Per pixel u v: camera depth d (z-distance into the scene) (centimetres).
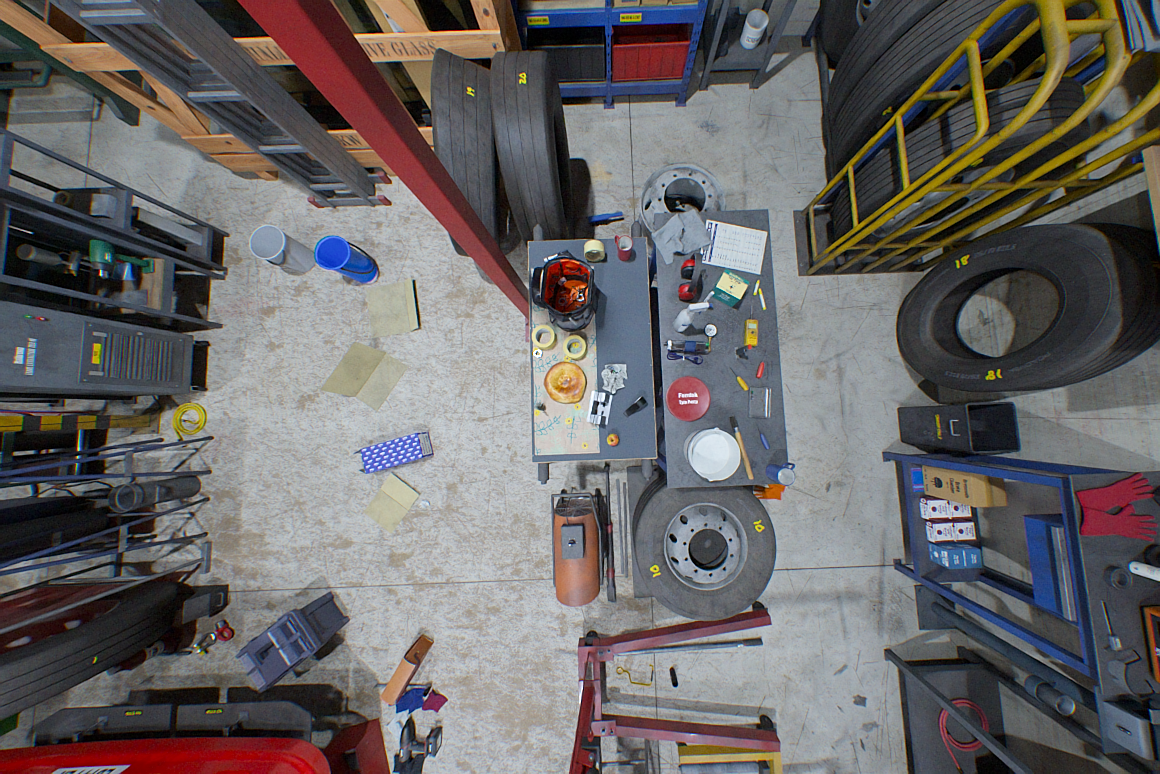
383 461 201.0
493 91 125.5
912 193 158.9
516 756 199.6
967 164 123.7
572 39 220.4
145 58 134.4
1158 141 127.8
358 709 201.7
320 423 215.8
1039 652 169.9
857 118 175.2
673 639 187.7
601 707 186.3
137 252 196.7
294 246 207.9
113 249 176.1
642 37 220.2
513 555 209.1
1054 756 165.5
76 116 233.2
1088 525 122.3
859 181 173.2
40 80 198.3
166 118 182.0
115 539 196.2
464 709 201.7
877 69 162.3
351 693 202.4
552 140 134.4
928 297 196.2
